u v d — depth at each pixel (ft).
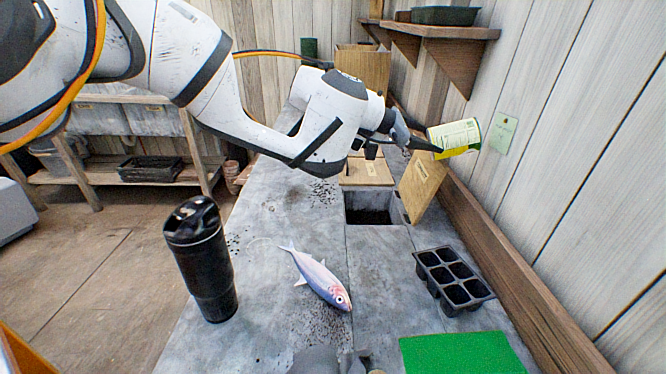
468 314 1.695
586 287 1.338
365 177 2.999
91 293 4.915
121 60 0.920
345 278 1.889
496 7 2.071
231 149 7.453
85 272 5.292
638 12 1.137
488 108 2.149
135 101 5.396
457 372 1.407
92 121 5.761
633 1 1.156
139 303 4.779
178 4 0.969
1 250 5.691
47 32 0.727
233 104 1.181
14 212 5.550
